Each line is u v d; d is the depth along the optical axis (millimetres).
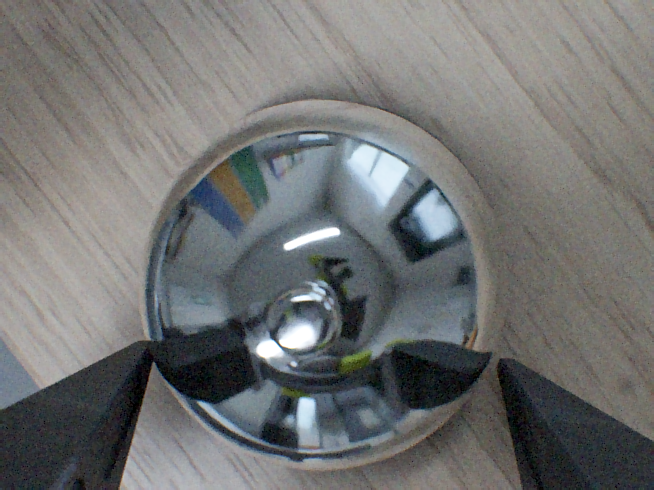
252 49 141
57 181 145
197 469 148
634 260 141
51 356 148
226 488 148
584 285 141
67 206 145
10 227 146
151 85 143
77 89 143
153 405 147
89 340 147
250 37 141
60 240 146
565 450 100
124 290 146
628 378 142
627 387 143
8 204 146
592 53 138
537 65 139
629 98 138
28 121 144
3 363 1186
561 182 140
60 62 143
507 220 141
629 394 143
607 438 104
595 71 138
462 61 140
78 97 144
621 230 140
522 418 120
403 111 141
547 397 118
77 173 145
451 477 146
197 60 142
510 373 128
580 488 92
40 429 94
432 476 146
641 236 140
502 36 139
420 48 140
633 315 141
